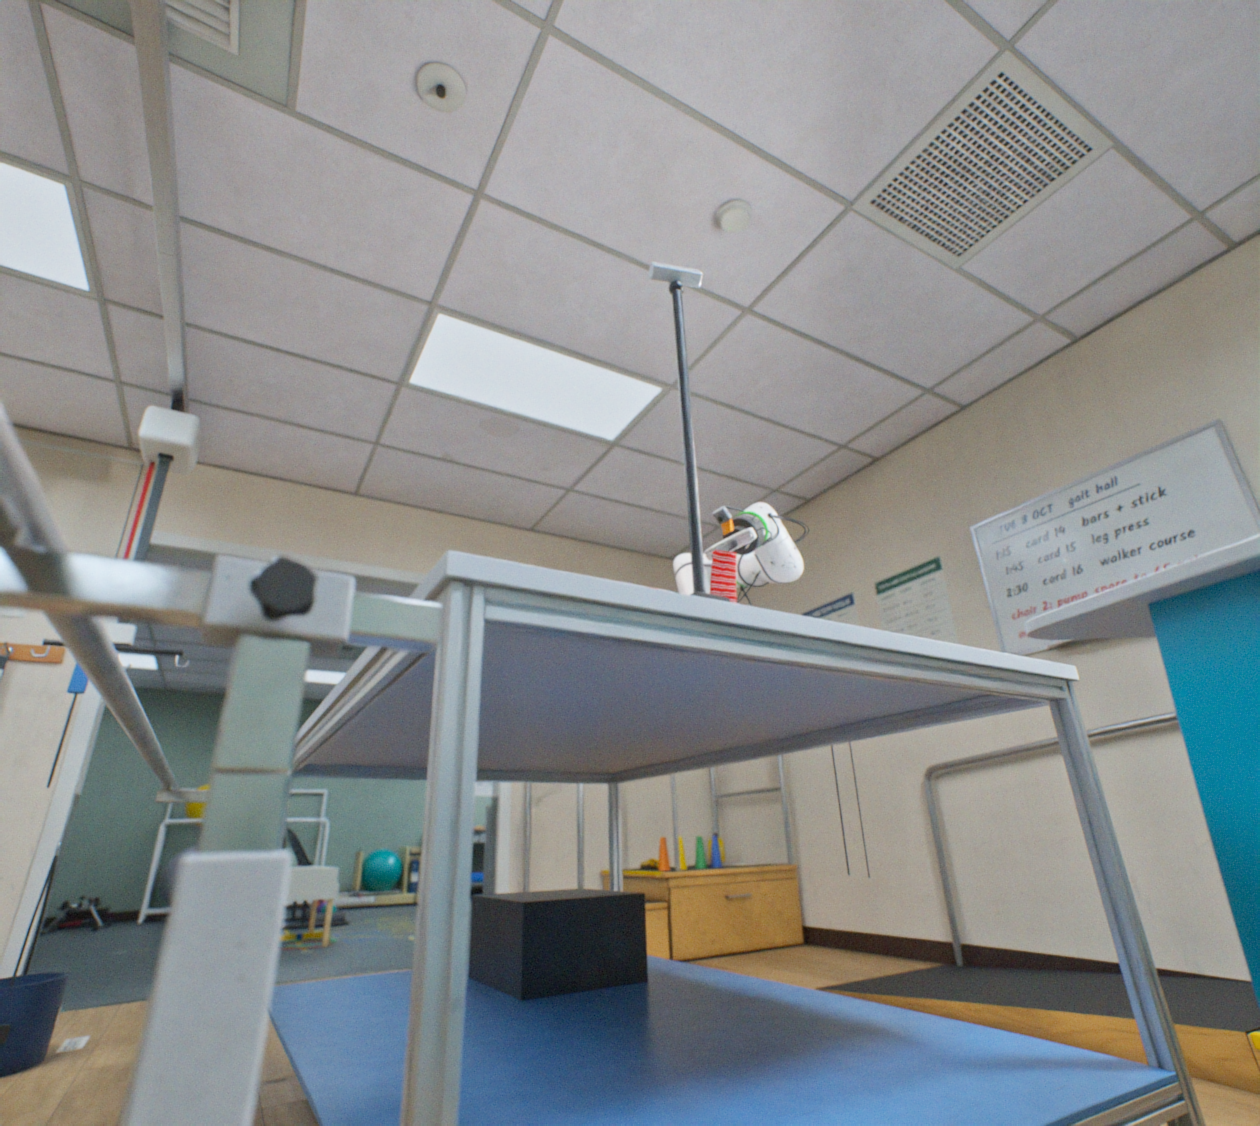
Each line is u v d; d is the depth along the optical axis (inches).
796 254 105.73
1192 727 31.13
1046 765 118.50
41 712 126.95
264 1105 68.63
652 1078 44.13
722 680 48.93
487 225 99.08
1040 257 107.41
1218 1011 75.11
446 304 113.37
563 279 109.15
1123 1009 78.55
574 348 124.63
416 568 174.13
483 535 187.19
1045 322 121.07
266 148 87.03
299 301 111.35
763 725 68.77
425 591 31.27
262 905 17.08
